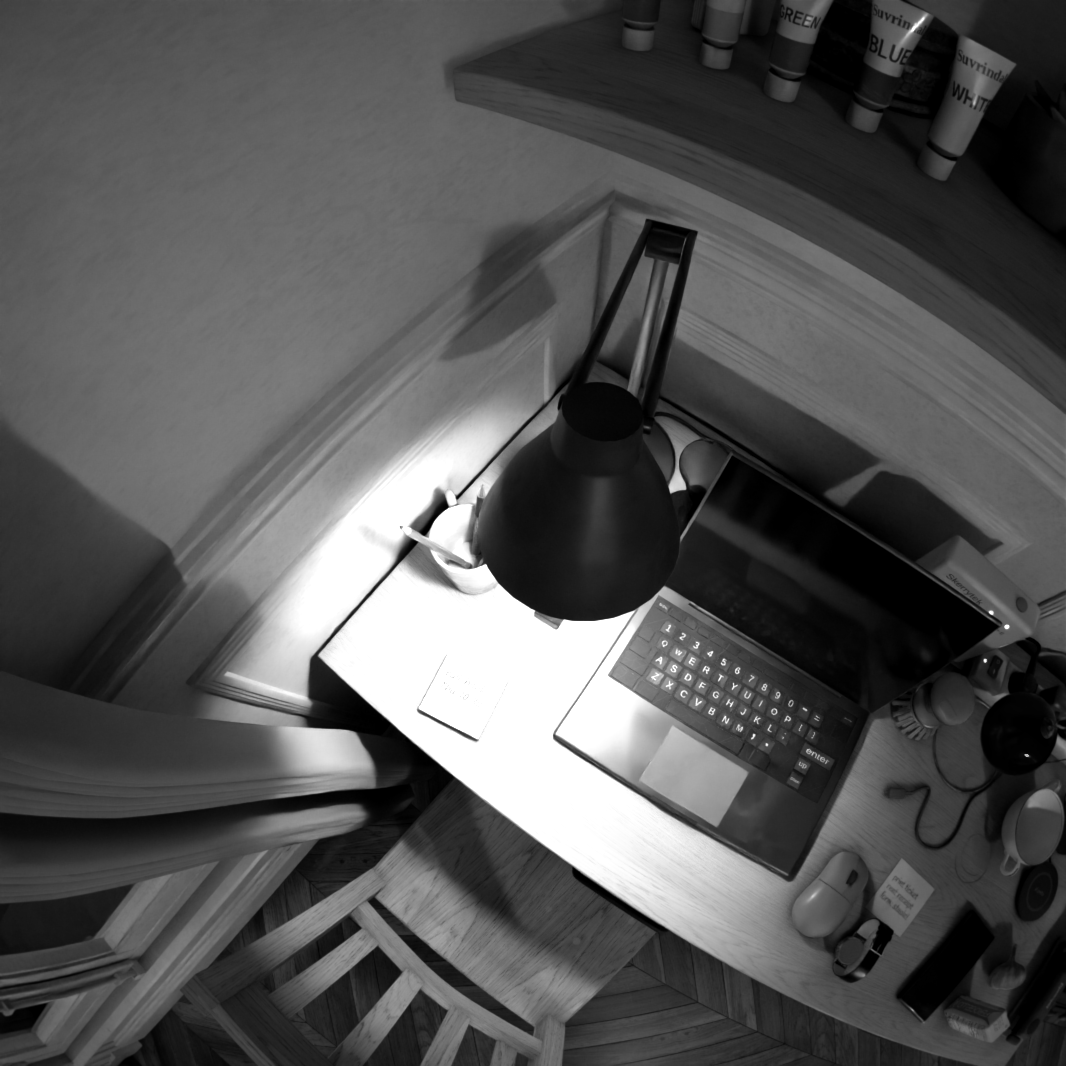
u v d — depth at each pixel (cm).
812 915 47.5
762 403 70.0
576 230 55.0
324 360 40.2
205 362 30.8
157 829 31.0
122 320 24.1
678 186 53.2
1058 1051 67.1
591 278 70.3
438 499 70.8
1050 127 16.7
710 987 101.1
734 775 56.4
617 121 22.5
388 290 41.4
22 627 26.8
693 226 54.2
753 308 59.9
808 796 55.0
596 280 71.9
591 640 64.4
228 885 81.4
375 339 43.7
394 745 82.2
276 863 101.1
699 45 27.6
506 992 68.0
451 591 66.8
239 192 25.6
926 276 18.9
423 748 58.8
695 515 56.3
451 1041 50.1
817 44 25.2
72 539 28.1
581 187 54.4
